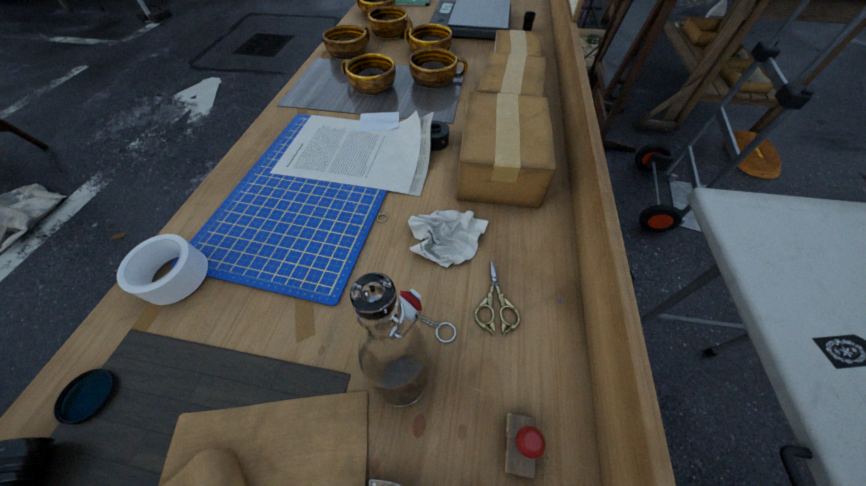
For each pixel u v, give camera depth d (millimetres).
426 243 520
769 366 541
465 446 380
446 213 590
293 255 540
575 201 584
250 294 502
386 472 366
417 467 369
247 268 526
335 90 854
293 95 842
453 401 409
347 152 695
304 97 836
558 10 1018
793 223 695
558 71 888
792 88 1051
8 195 1727
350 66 839
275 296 500
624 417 331
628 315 360
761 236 676
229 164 686
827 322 564
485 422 395
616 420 345
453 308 484
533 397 410
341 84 872
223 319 478
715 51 1692
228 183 651
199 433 385
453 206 606
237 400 411
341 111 795
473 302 489
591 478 361
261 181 648
